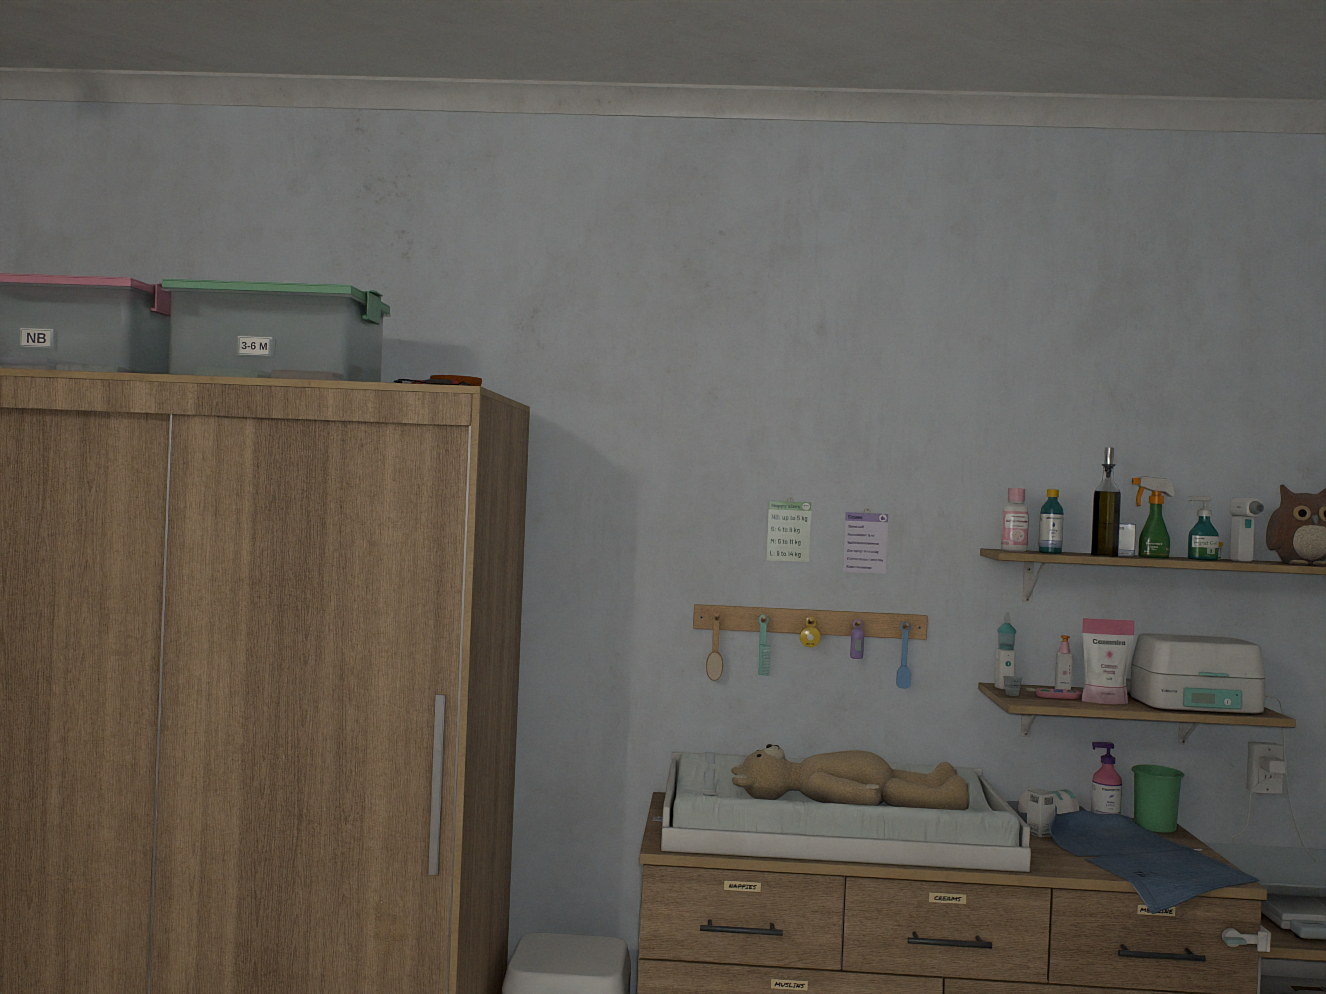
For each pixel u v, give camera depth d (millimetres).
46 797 2340
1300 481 2831
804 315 2888
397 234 2937
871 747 2886
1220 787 2845
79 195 2977
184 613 2289
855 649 2825
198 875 2291
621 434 2912
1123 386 2850
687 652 2907
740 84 2822
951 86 2776
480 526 2303
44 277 2406
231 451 2283
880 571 2877
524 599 2927
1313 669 2832
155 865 2295
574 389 2917
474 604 2276
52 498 2335
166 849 2294
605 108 2896
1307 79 2635
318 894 2280
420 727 2267
